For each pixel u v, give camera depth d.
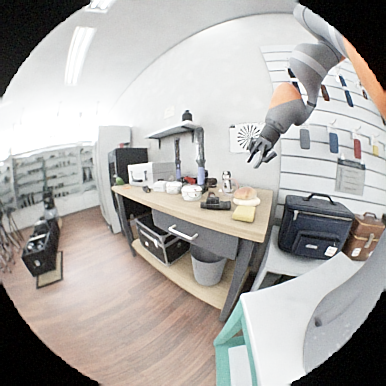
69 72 0.513
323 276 0.125
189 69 0.800
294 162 0.538
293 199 0.458
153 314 0.534
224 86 0.685
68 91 0.842
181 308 0.611
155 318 0.504
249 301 0.149
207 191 0.693
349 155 0.277
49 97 0.599
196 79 0.796
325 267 0.144
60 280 0.469
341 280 0.079
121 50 0.634
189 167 1.051
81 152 2.128
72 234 1.289
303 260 0.348
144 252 1.002
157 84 1.088
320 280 0.121
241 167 0.778
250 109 0.637
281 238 0.443
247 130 0.686
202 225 0.372
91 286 0.608
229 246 0.339
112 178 1.329
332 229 0.266
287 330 0.063
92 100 1.517
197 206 0.465
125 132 1.481
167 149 1.176
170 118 1.070
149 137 1.102
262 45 0.366
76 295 0.437
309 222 0.341
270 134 0.349
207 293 0.605
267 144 0.381
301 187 0.536
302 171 0.516
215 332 0.408
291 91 0.229
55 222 1.181
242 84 0.605
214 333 0.402
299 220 0.373
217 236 0.360
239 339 0.275
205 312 0.574
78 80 0.763
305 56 0.089
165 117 1.102
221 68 0.641
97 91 1.311
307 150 0.470
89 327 0.234
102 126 1.181
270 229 0.721
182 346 0.310
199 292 0.617
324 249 0.270
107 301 0.533
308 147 0.419
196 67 0.755
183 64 0.817
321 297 0.083
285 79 0.402
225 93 0.700
